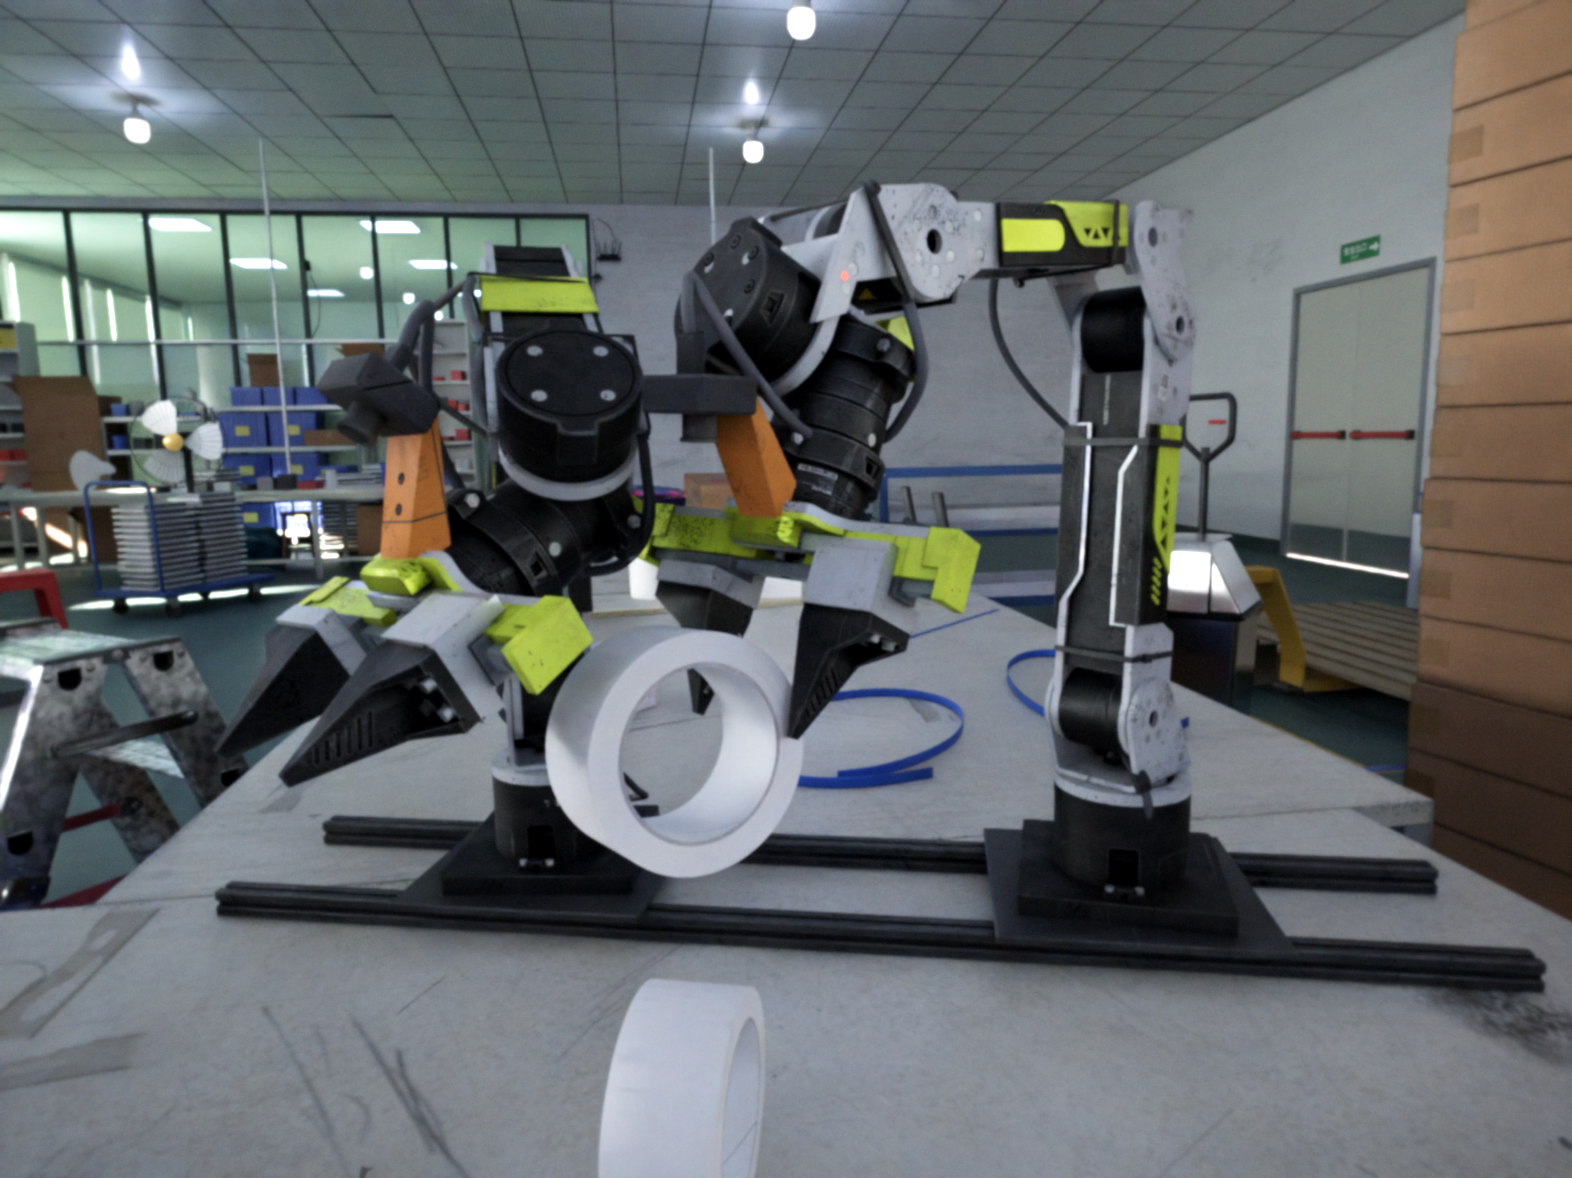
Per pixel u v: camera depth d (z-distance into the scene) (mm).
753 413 433
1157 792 687
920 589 440
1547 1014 610
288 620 448
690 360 427
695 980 666
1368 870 770
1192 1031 599
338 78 7299
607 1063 579
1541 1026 598
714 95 7811
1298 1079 554
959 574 435
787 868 835
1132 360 665
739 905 771
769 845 839
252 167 9610
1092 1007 626
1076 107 8259
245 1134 525
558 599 385
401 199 10965
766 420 447
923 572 436
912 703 1339
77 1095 559
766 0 6124
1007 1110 533
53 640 1709
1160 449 656
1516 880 1627
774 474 457
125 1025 626
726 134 8824
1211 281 9444
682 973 675
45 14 6137
